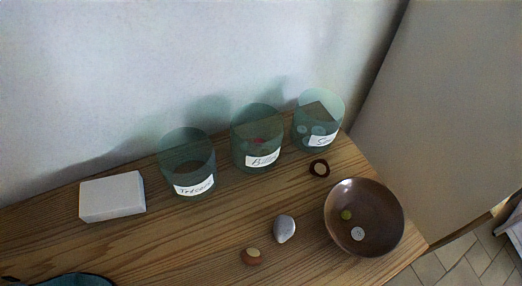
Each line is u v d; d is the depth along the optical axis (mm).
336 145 475
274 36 391
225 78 413
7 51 208
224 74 406
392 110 566
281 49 418
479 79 352
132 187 364
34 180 362
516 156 320
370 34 485
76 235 334
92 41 264
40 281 280
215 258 342
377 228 375
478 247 1172
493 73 324
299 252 356
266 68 437
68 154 366
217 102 446
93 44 268
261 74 443
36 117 290
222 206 390
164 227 361
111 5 246
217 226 370
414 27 436
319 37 433
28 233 319
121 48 291
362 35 477
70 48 255
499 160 353
